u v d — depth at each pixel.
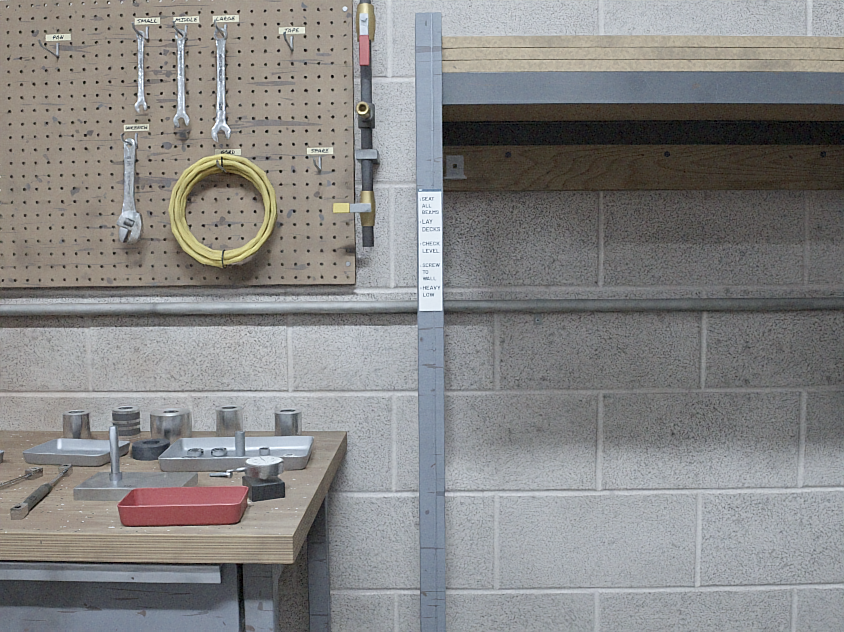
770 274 1.573
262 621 1.046
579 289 1.584
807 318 1.578
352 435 1.611
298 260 1.563
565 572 1.624
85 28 1.537
